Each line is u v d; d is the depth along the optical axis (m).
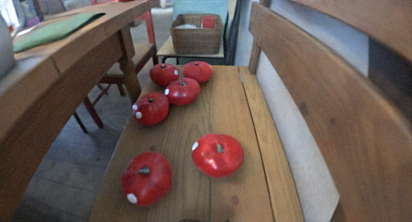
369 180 0.108
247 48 0.782
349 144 0.141
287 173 0.332
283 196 0.293
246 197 0.297
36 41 0.164
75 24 0.213
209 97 0.535
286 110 0.386
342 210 0.171
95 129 0.991
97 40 0.219
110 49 0.411
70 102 0.273
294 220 0.254
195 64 0.564
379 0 0.092
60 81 0.245
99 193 0.289
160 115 0.412
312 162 0.266
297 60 0.257
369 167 0.111
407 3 0.065
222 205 0.286
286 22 0.288
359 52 0.164
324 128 0.187
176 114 0.474
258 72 0.616
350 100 0.144
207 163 0.296
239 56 0.983
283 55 0.311
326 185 0.218
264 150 0.381
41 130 0.202
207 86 0.580
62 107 0.252
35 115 0.191
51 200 0.603
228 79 0.616
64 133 0.946
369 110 0.118
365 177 0.113
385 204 0.084
